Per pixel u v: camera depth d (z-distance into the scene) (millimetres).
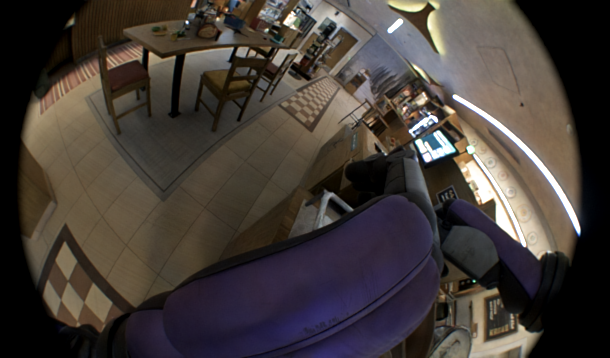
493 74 692
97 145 606
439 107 3269
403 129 2424
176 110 1179
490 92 1001
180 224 925
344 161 1147
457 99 2494
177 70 831
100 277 372
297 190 350
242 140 1599
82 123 478
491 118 1340
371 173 135
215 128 1400
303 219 321
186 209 997
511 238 59
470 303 1059
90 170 529
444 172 916
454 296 1285
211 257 959
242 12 2198
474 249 90
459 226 121
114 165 703
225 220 1149
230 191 1281
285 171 1754
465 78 1495
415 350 200
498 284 54
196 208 1048
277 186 1597
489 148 1886
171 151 1079
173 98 1044
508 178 1282
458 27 684
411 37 2213
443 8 611
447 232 126
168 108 1189
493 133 1532
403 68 4509
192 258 876
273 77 1780
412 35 2081
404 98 5257
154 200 862
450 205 147
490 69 690
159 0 759
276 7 2530
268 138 1839
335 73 5753
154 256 715
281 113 2249
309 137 2361
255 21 1568
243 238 586
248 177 1447
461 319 1017
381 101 4486
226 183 1290
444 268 172
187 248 885
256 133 1763
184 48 667
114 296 391
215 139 1399
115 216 615
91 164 543
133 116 909
